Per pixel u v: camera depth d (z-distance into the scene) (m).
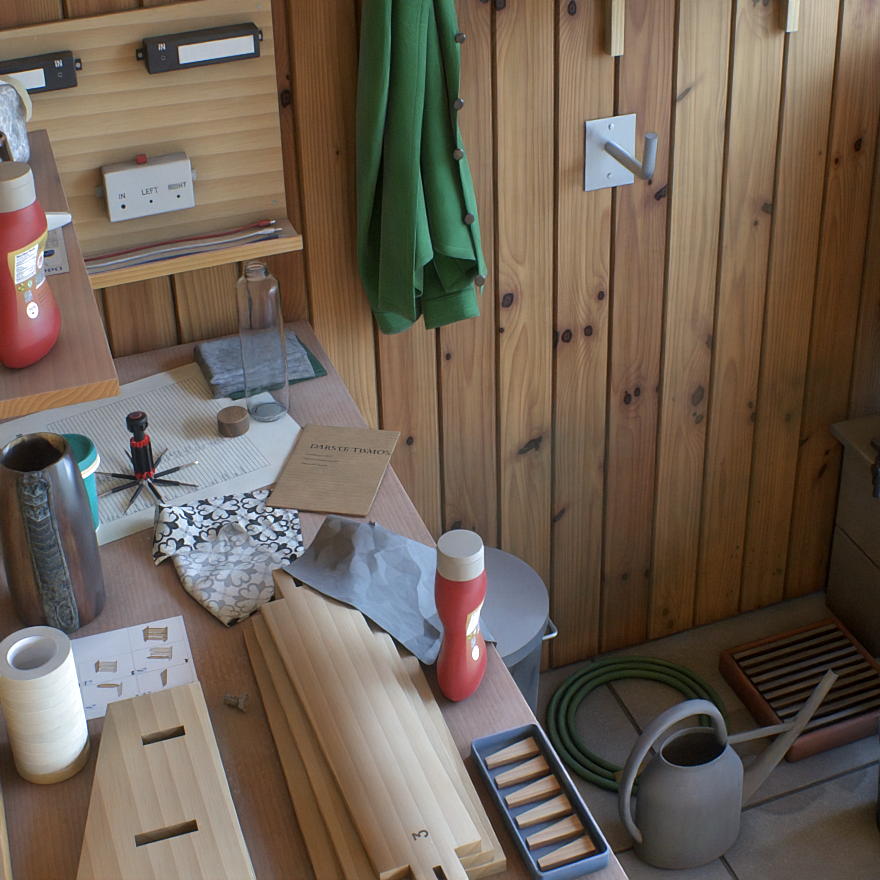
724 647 3.062
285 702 1.594
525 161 2.480
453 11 2.169
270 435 2.128
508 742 1.566
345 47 2.277
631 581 2.999
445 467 2.705
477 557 1.553
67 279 1.570
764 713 2.819
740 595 3.139
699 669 3.006
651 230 2.633
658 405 2.826
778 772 2.744
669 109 2.535
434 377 2.609
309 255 2.416
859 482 2.941
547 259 2.583
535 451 2.762
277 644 1.657
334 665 1.620
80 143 2.180
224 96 2.228
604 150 2.520
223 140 2.259
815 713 2.802
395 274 2.306
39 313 1.385
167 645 1.731
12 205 1.321
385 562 1.780
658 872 2.550
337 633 1.668
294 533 1.916
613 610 3.017
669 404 2.827
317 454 2.072
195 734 1.555
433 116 2.215
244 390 2.233
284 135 2.308
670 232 2.650
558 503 2.838
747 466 2.972
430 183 2.255
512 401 2.692
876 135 2.721
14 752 1.538
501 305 2.592
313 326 2.480
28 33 2.079
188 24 2.158
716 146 2.602
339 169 2.367
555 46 2.409
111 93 2.163
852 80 2.642
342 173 2.372
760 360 2.867
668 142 2.565
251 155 2.287
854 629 3.059
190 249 2.264
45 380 1.378
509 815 1.456
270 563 1.843
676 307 2.729
